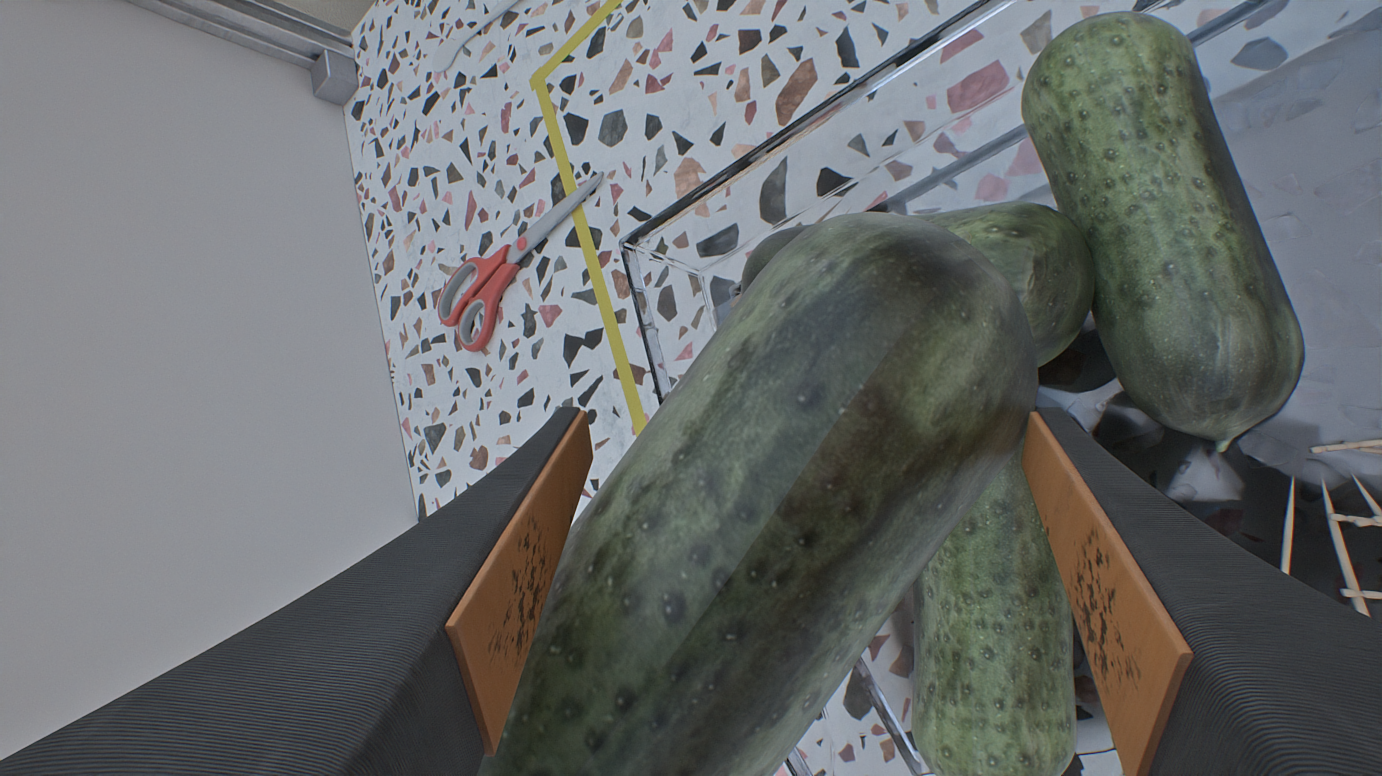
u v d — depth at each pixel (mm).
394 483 690
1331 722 58
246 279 667
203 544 547
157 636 498
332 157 803
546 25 632
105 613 482
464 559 86
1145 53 228
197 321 616
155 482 540
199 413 586
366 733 64
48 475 492
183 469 559
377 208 778
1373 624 67
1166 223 220
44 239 552
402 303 736
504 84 661
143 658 487
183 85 698
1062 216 235
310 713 65
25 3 628
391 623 76
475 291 652
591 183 575
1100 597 86
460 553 87
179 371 588
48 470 493
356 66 833
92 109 622
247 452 603
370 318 750
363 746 63
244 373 629
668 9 548
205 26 736
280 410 639
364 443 685
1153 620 72
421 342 711
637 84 561
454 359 677
